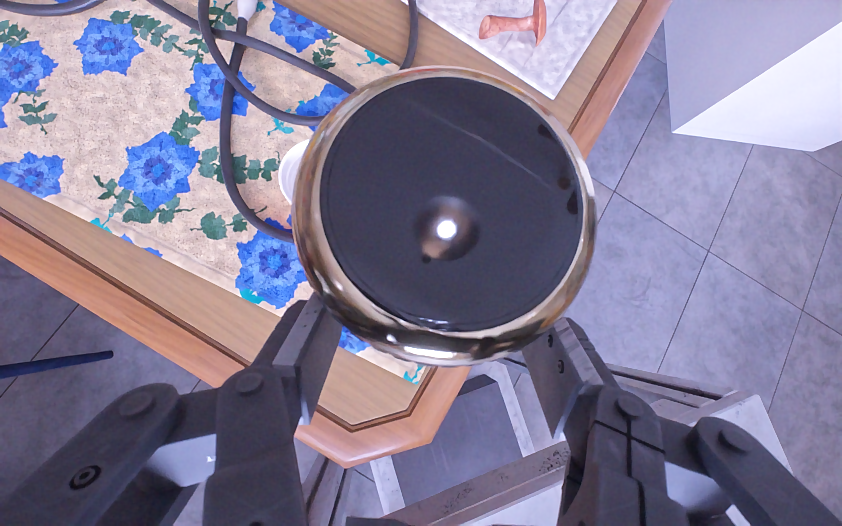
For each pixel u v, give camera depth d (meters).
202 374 0.228
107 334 0.900
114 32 0.253
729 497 0.059
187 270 0.231
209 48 0.243
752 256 1.168
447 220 0.071
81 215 0.229
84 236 0.231
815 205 1.234
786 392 1.096
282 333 0.089
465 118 0.076
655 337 1.076
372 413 0.233
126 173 0.237
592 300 1.073
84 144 0.237
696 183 1.191
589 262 0.078
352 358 0.238
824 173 1.263
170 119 0.247
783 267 1.174
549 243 0.074
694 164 1.203
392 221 0.070
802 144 1.233
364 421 0.235
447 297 0.069
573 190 0.077
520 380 1.004
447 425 0.721
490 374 0.849
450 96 0.077
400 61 0.282
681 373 1.065
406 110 0.075
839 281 1.191
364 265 0.068
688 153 1.208
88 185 0.233
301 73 0.265
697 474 0.064
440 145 0.074
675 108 1.207
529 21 0.274
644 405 0.071
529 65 0.291
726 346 1.099
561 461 0.258
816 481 1.056
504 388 0.847
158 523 0.062
